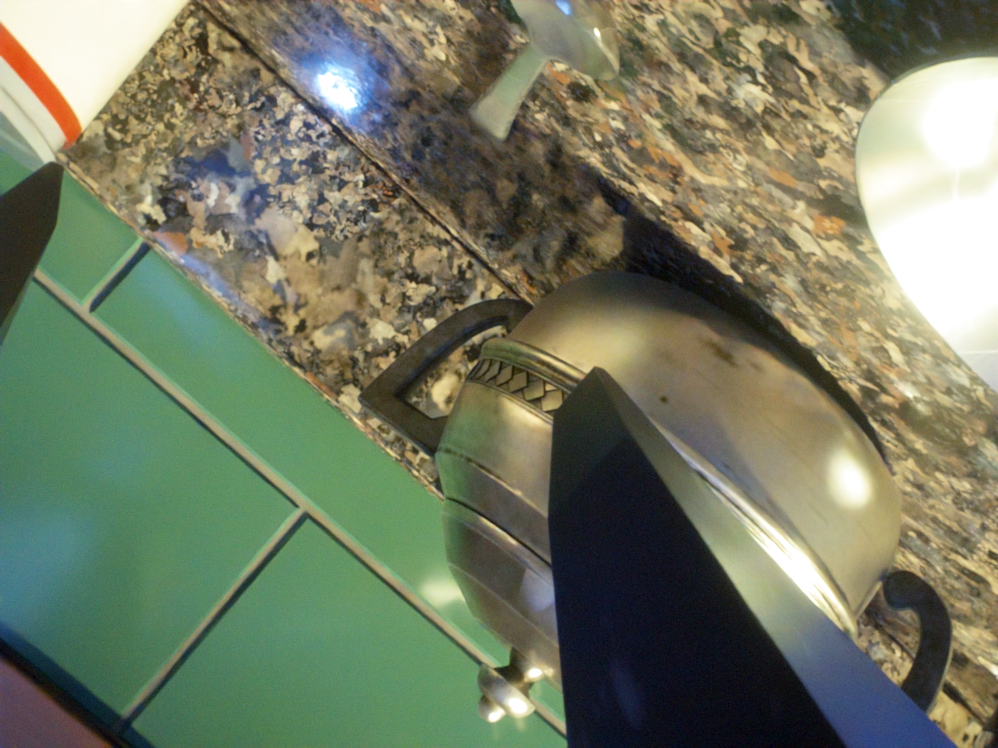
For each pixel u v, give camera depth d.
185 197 0.502
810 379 0.374
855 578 0.378
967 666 0.516
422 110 0.433
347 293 0.513
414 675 0.541
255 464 0.532
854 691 0.148
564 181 0.398
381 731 0.538
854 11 0.238
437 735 0.542
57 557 0.515
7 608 0.511
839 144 0.276
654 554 0.168
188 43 0.504
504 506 0.374
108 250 0.521
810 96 0.269
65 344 0.517
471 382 0.401
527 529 0.370
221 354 0.529
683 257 0.382
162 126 0.501
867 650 0.552
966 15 0.218
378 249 0.516
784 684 0.146
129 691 0.519
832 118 0.270
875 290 0.318
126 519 0.520
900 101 0.196
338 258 0.513
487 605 0.389
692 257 0.378
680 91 0.305
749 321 0.387
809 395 0.368
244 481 0.530
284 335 0.508
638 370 0.367
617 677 0.170
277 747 0.529
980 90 0.200
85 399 0.518
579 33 0.305
